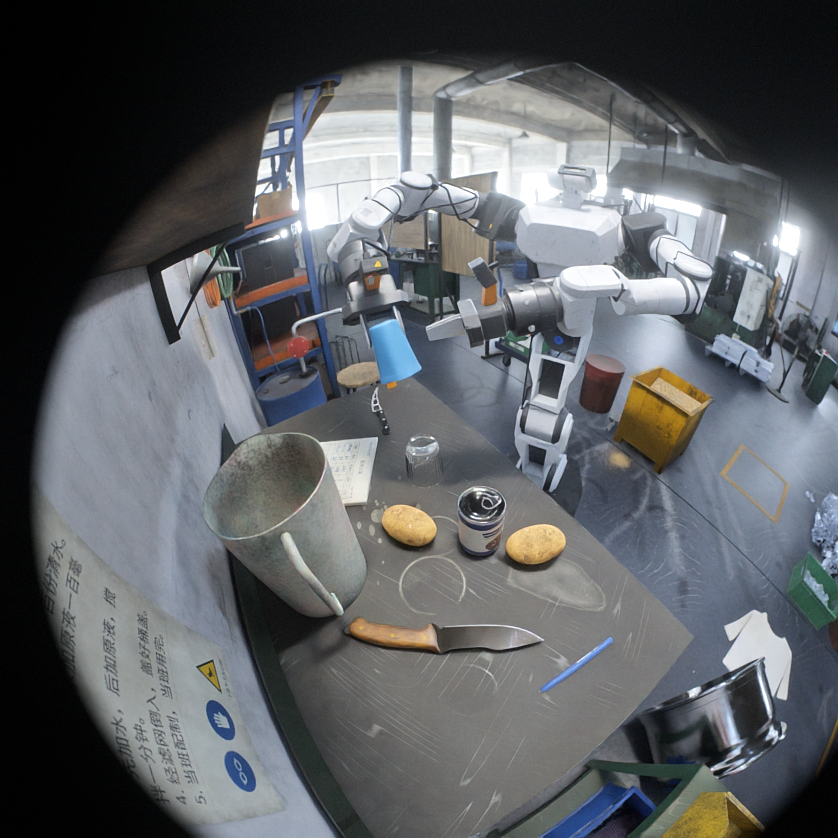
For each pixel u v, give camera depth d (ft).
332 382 6.964
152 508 0.837
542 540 1.714
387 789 0.991
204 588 1.047
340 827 0.689
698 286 1.349
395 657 1.447
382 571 1.774
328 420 2.758
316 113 2.655
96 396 0.528
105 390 0.590
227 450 2.201
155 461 0.960
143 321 0.933
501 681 1.381
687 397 6.017
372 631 1.461
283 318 6.491
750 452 7.037
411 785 1.017
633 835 0.983
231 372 3.645
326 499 1.189
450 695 1.331
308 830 0.568
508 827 2.333
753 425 8.081
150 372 1.026
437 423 2.708
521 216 2.045
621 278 1.332
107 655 0.321
